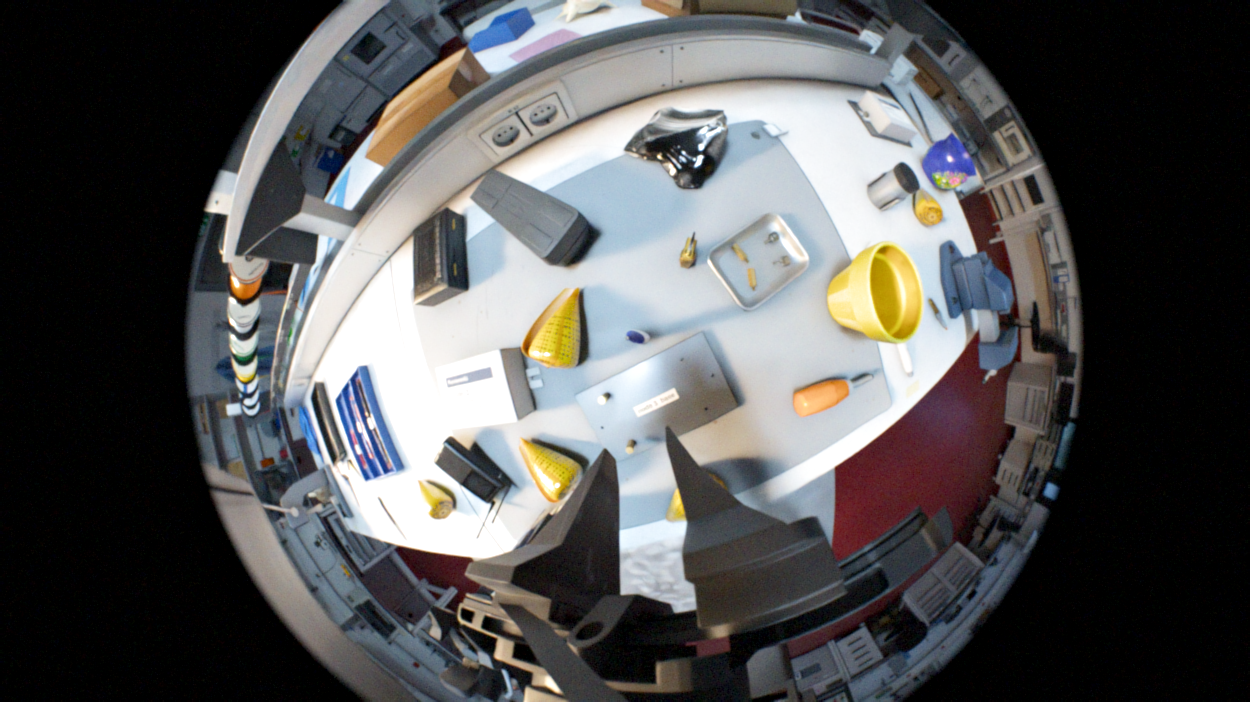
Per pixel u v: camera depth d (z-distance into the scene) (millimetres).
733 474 281
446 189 287
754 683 75
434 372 322
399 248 331
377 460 333
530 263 298
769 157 260
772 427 274
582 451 300
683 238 278
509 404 258
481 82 274
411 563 1563
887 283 203
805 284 264
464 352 313
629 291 287
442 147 213
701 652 1237
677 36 168
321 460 443
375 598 611
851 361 260
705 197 273
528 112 224
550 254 231
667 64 213
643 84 246
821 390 240
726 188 269
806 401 241
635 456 293
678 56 200
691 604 365
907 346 247
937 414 976
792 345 269
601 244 288
